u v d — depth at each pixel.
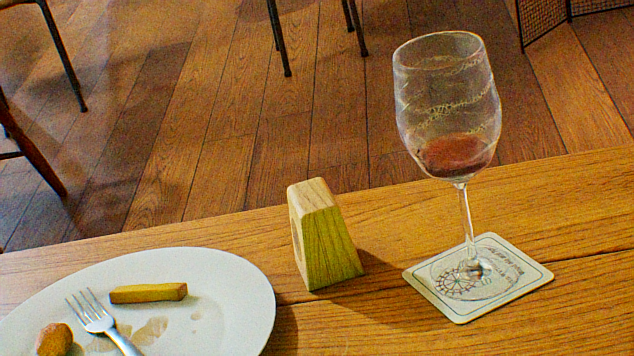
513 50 3.080
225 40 3.738
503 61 3.024
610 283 0.782
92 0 4.623
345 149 2.741
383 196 0.976
